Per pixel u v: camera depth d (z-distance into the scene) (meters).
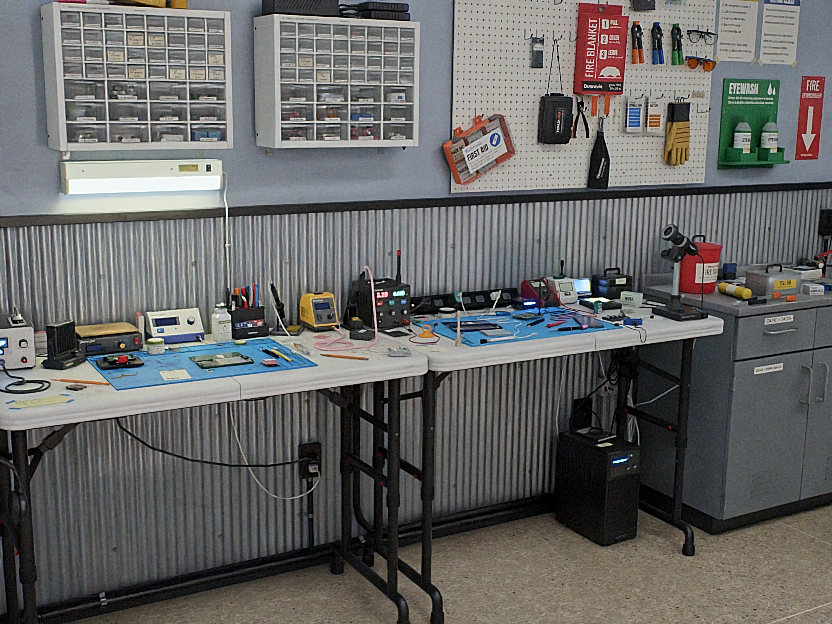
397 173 3.593
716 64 4.234
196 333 3.185
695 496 4.012
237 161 3.299
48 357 2.851
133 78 3.021
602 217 4.058
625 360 4.012
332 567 3.615
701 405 3.942
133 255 3.167
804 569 3.702
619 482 3.837
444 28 3.583
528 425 4.063
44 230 3.024
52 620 3.237
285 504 3.589
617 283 3.954
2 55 2.905
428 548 3.293
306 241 3.444
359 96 3.340
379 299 3.382
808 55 4.489
